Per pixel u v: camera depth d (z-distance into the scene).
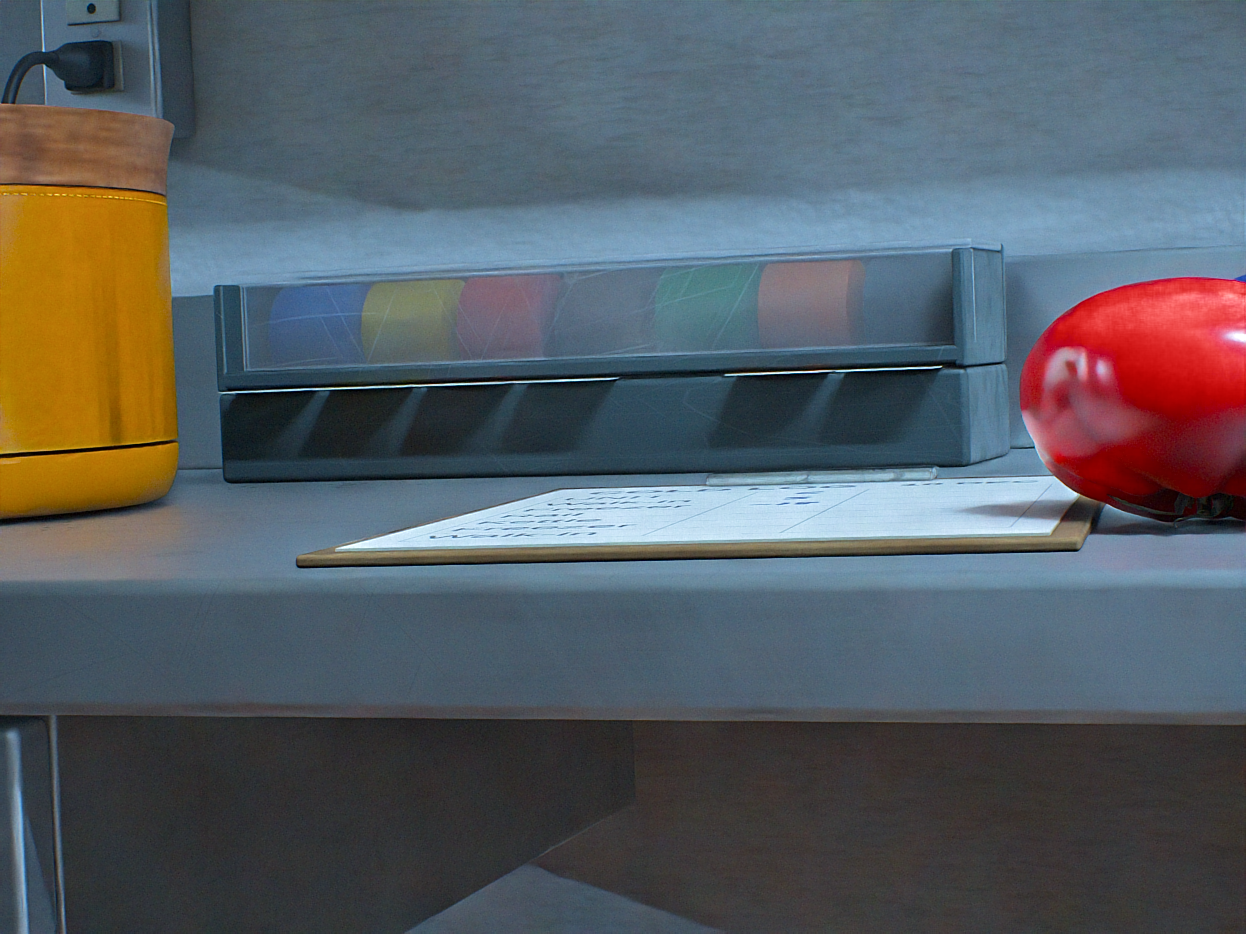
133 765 0.841
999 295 1.266
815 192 1.401
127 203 1.086
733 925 1.439
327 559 0.764
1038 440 0.792
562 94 1.443
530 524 0.848
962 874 1.396
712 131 1.417
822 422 1.208
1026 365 0.796
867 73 1.388
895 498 0.908
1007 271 1.345
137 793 0.843
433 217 1.472
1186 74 1.336
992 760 1.388
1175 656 0.657
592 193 1.441
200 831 0.882
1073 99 1.355
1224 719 0.655
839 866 1.418
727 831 1.437
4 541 0.940
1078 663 0.665
